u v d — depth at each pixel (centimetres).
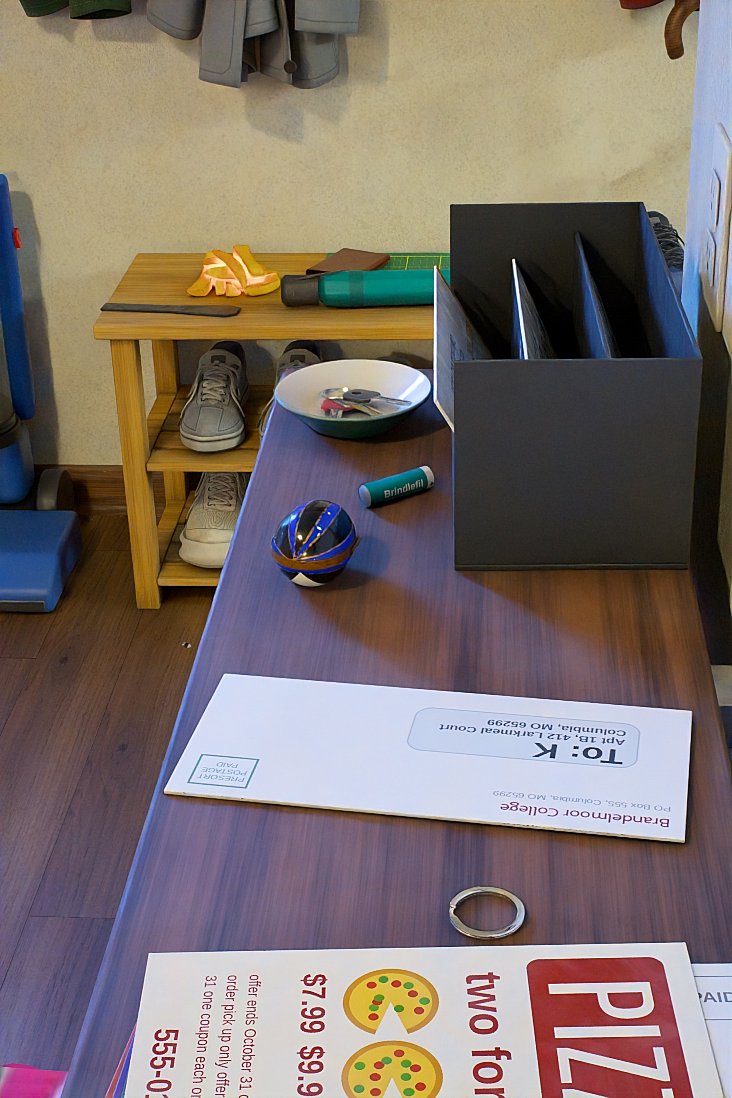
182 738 83.4
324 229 262.3
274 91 252.9
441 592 95.8
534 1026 63.9
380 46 248.8
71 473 284.1
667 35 230.2
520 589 95.9
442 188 258.0
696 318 118.7
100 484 284.3
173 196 261.5
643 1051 62.6
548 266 120.0
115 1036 65.4
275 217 261.9
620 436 93.7
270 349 272.2
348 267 248.6
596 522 96.2
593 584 96.2
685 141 252.2
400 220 260.8
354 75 251.0
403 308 237.7
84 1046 64.9
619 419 93.2
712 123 111.0
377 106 252.9
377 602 95.0
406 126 254.0
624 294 120.8
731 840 75.2
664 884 72.6
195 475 282.6
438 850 75.1
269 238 263.6
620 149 253.4
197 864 74.6
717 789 78.6
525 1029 63.8
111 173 260.5
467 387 92.6
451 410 98.4
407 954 67.6
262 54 242.0
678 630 91.4
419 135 254.5
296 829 76.7
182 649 246.0
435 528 102.9
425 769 80.0
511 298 121.0
